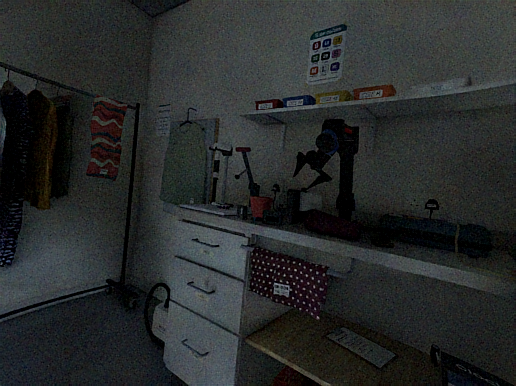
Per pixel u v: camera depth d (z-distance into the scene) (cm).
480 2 122.3
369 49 144.1
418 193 126.8
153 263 246.2
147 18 255.8
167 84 243.9
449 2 127.2
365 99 120.2
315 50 161.5
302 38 167.1
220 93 205.6
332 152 104.3
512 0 118.2
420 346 126.9
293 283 90.9
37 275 209.2
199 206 138.1
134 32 247.4
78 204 223.6
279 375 114.1
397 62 136.2
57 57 206.9
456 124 121.9
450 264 74.7
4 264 156.8
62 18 209.3
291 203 116.3
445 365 90.9
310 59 163.1
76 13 215.1
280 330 125.8
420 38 131.5
